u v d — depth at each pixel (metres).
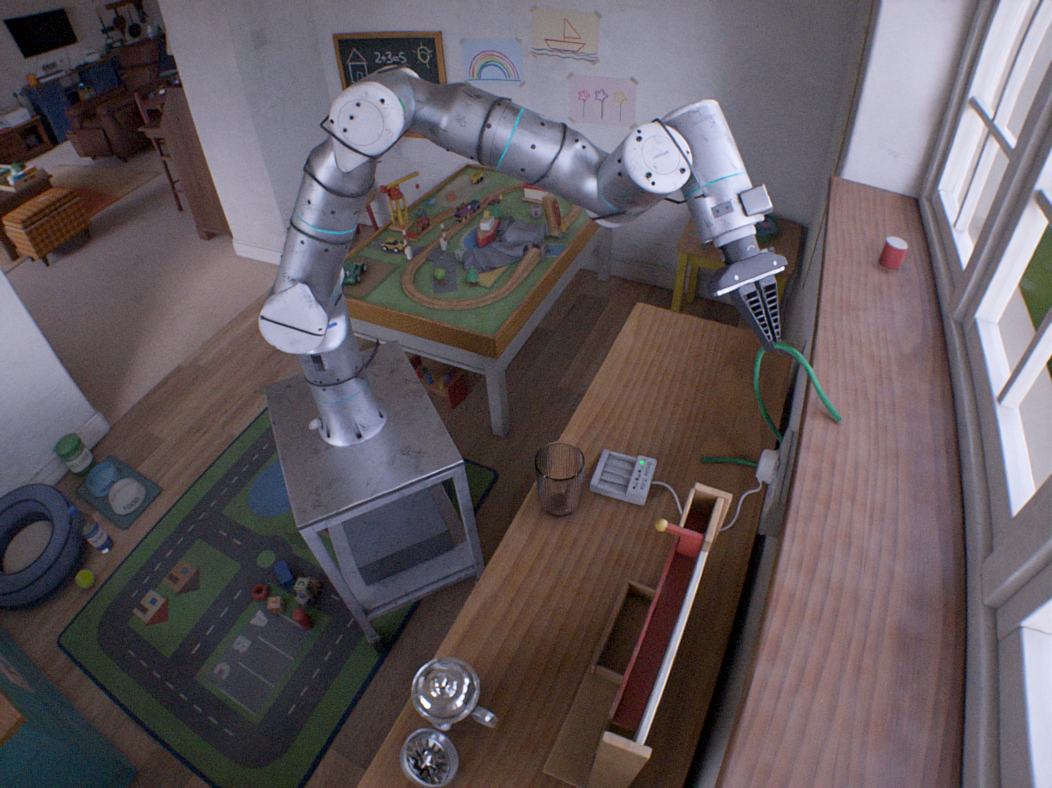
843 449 0.712
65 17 5.411
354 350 1.141
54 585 1.612
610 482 1.015
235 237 3.117
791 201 2.232
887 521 0.630
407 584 1.480
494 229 2.234
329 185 0.790
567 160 0.804
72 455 1.949
